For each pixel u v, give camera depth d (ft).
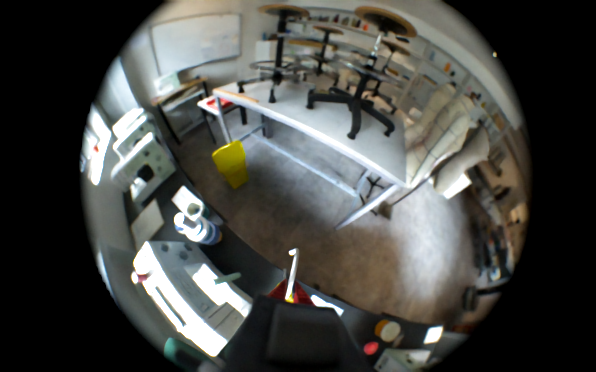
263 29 5.712
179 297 0.489
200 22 2.391
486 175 6.181
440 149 1.585
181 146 5.320
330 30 2.497
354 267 3.730
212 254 1.462
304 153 6.311
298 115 2.247
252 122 7.184
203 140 5.803
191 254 1.099
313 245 4.024
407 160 2.475
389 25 0.907
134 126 1.419
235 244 1.640
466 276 3.114
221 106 3.187
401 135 2.725
